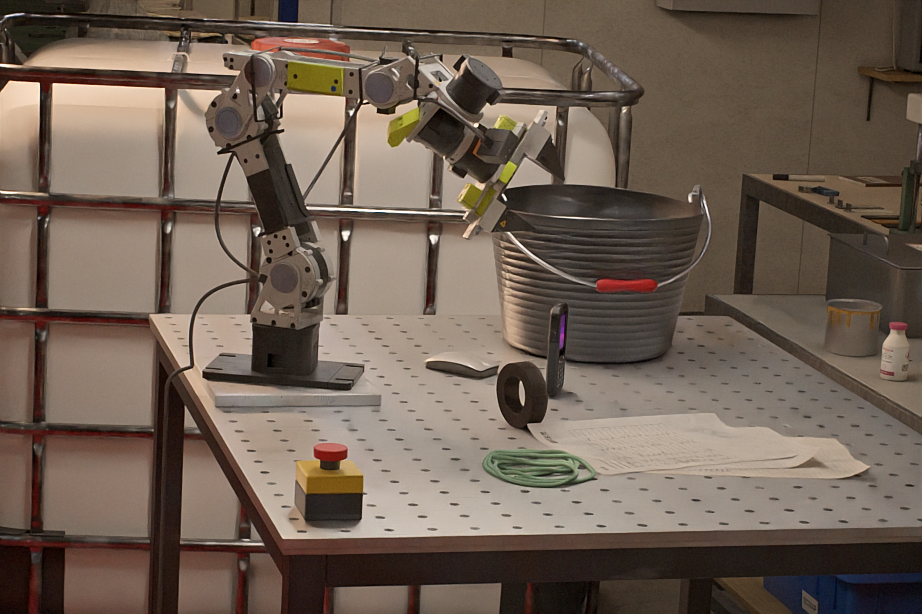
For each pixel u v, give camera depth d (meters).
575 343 3.788
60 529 4.639
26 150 4.499
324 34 5.484
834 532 3.004
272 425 3.334
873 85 8.428
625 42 8.176
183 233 4.545
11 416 4.598
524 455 3.242
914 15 8.211
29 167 4.502
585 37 8.139
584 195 4.034
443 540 2.885
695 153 8.318
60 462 4.613
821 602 4.687
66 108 4.512
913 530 3.030
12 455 4.612
